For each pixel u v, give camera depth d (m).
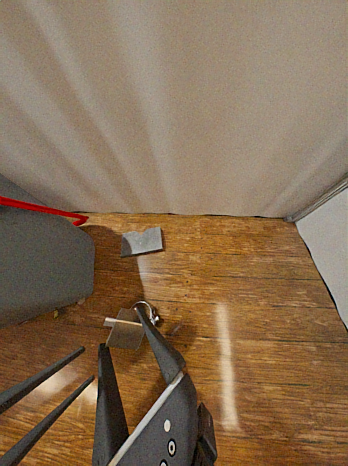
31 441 0.080
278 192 0.322
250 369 0.223
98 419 0.105
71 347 0.244
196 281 0.313
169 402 0.095
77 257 0.285
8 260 0.157
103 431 0.099
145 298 0.294
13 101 0.177
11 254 0.163
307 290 0.294
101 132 0.214
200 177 0.292
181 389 0.101
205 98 0.168
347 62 0.131
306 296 0.287
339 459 0.165
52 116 0.191
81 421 0.192
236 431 0.184
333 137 0.198
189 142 0.221
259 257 0.343
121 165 0.273
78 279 0.268
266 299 0.286
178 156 0.245
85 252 0.319
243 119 0.189
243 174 0.278
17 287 0.158
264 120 0.186
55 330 0.260
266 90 0.157
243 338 0.249
